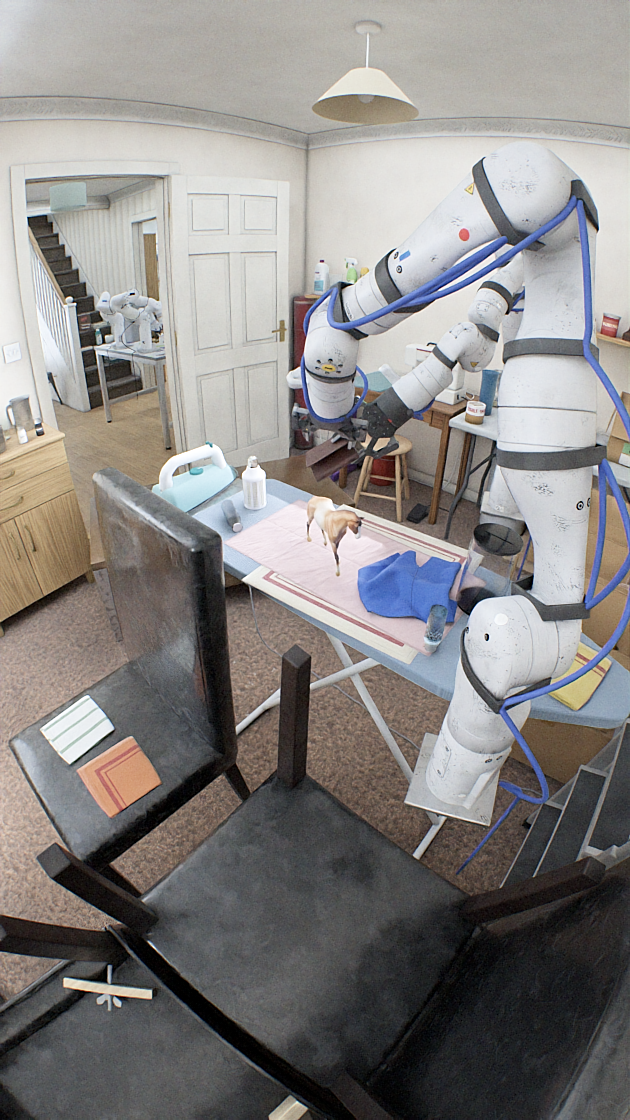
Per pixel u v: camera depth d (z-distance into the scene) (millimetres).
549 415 340
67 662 1823
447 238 356
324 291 2959
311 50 1174
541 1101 179
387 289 438
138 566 922
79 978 475
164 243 2205
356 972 564
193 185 2049
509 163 280
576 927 385
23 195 1443
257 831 730
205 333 2595
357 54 1204
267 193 2356
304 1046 455
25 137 1294
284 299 2842
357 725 1670
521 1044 274
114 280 4646
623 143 1493
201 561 774
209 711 979
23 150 1325
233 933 585
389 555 1060
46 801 877
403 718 1699
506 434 375
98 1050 403
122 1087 363
